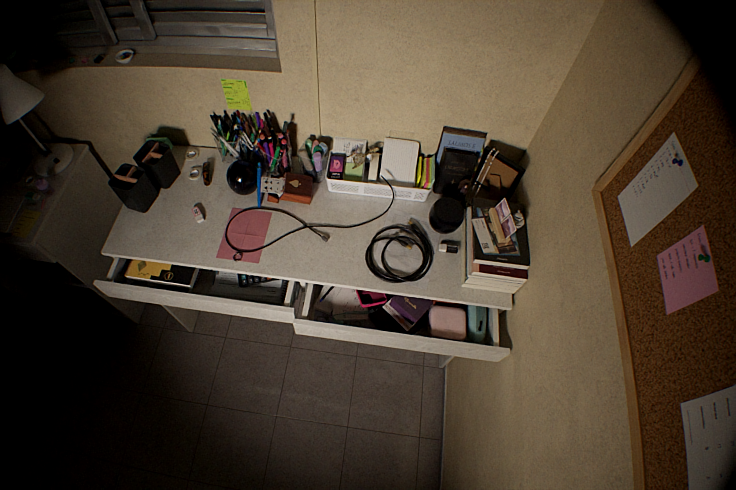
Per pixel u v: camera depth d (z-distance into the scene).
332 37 0.852
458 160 1.065
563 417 0.706
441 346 1.003
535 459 0.785
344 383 1.670
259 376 1.674
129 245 1.065
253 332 1.760
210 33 0.978
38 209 1.118
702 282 0.405
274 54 0.972
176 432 1.562
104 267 1.452
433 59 0.867
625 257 0.566
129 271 1.063
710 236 0.397
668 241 0.472
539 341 0.855
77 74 1.002
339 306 1.085
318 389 1.656
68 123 1.191
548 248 0.868
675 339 0.441
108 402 1.602
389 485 1.500
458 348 0.999
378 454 1.550
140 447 1.530
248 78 0.982
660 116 0.491
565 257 0.784
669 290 0.461
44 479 1.448
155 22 0.967
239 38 0.982
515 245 0.974
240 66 0.968
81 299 1.725
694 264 0.421
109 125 1.189
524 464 0.830
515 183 1.050
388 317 1.072
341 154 1.136
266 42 0.974
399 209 1.139
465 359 1.411
